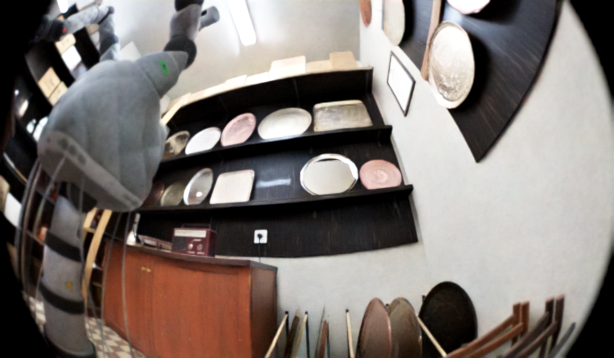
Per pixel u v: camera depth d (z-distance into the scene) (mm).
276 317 948
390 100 1434
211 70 2131
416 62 847
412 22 730
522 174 321
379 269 1044
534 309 166
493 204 463
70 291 104
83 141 164
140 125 317
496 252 423
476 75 439
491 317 352
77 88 144
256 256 1176
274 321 903
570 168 133
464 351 216
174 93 2316
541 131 226
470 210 605
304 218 1266
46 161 111
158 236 1329
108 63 196
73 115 134
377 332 619
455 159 699
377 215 1203
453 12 409
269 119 1764
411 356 440
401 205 1208
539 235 236
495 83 360
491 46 314
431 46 628
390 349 415
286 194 1372
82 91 150
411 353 450
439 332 578
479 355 189
